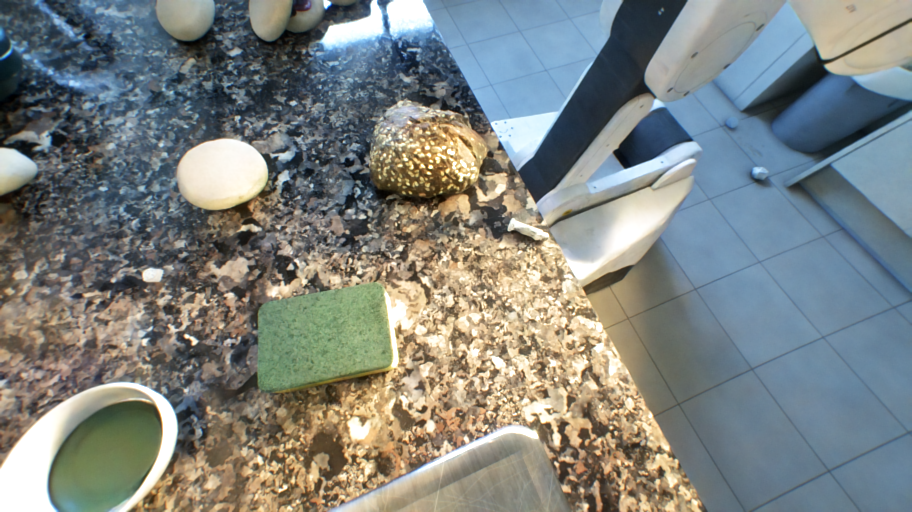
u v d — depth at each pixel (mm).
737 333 1186
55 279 283
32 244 294
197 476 235
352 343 241
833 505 1011
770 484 1021
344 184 328
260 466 238
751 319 1207
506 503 234
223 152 304
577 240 874
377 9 427
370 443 246
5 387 253
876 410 1112
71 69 367
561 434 253
